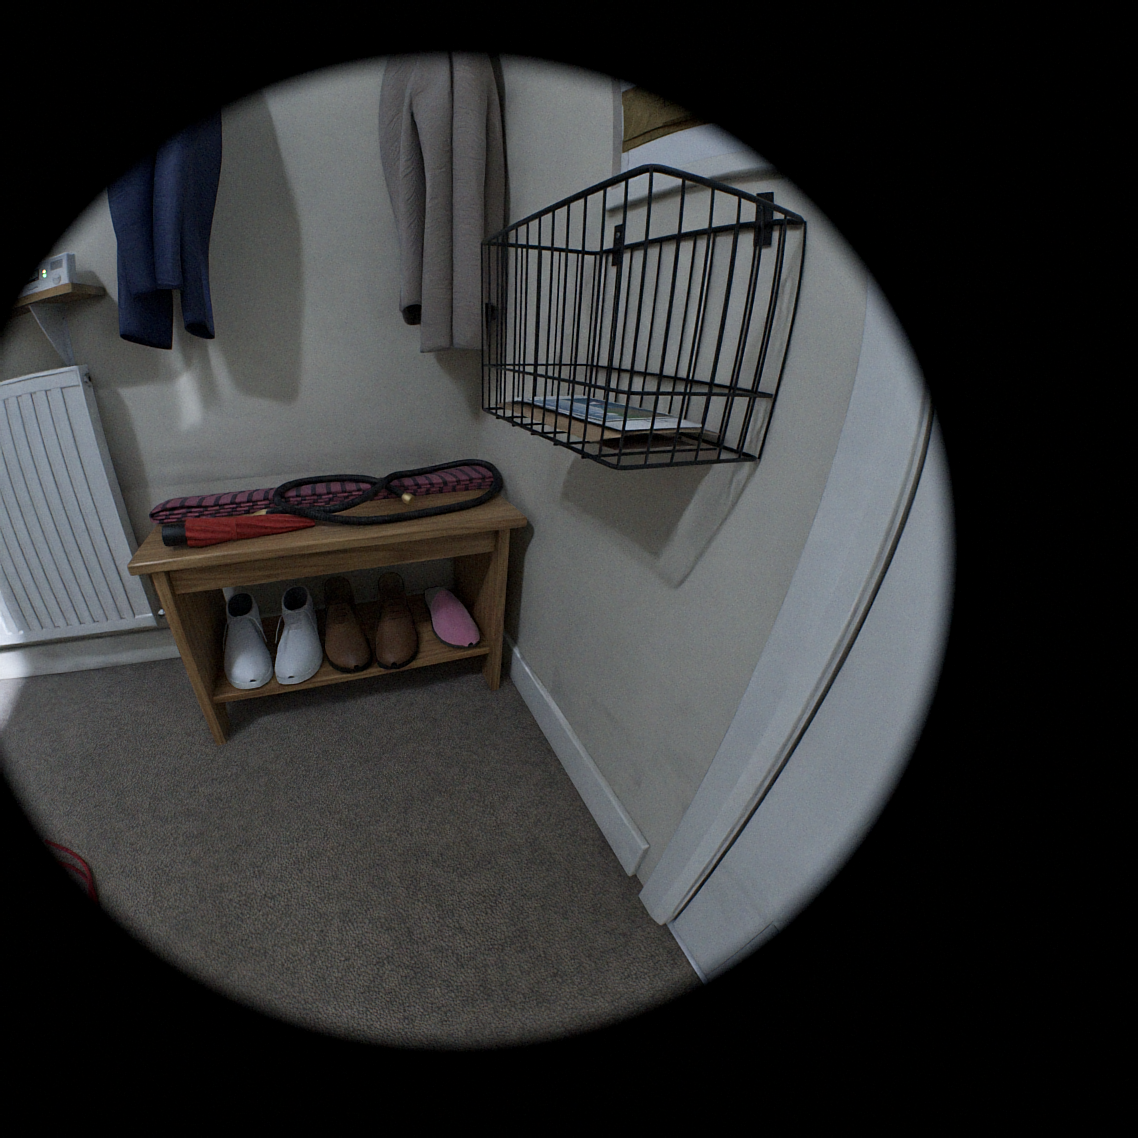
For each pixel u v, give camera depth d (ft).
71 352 2.523
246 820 2.401
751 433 1.277
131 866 2.063
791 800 1.248
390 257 2.876
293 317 2.875
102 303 2.473
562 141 1.884
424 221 2.507
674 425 1.318
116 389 2.727
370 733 3.019
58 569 2.882
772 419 1.199
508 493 3.191
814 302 0.999
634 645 1.996
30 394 2.355
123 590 3.084
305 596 3.534
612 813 2.231
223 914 1.914
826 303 0.966
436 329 2.669
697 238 1.317
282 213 2.571
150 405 2.840
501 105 2.352
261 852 2.235
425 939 1.878
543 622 2.904
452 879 2.145
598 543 2.177
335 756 2.841
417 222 2.462
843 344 0.951
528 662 3.238
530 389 2.652
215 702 2.787
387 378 3.236
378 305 2.996
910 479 0.849
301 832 2.357
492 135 2.313
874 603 0.981
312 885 2.093
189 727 3.003
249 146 2.324
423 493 3.080
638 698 2.008
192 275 2.252
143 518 3.150
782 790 1.283
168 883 2.016
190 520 2.298
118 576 3.029
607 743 2.310
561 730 2.730
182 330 2.704
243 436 3.121
